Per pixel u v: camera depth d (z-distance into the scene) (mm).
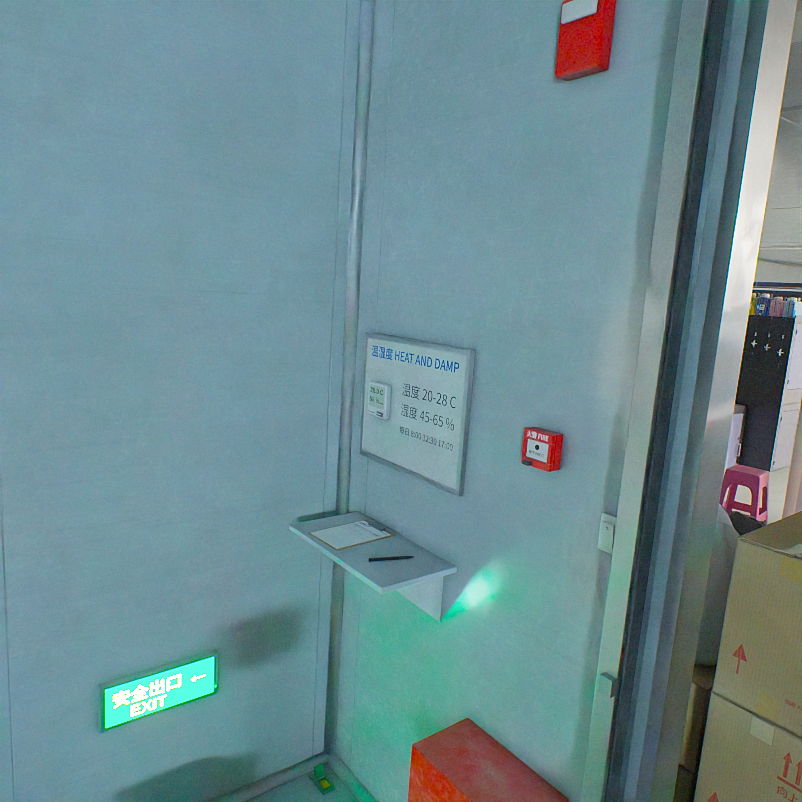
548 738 1637
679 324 1246
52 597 1800
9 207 1581
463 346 1807
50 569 1784
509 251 1653
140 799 2071
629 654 1352
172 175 1798
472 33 1715
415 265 1955
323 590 2370
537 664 1653
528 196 1594
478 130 1717
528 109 1580
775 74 1196
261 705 2292
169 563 1991
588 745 1423
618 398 1424
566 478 1548
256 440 2098
